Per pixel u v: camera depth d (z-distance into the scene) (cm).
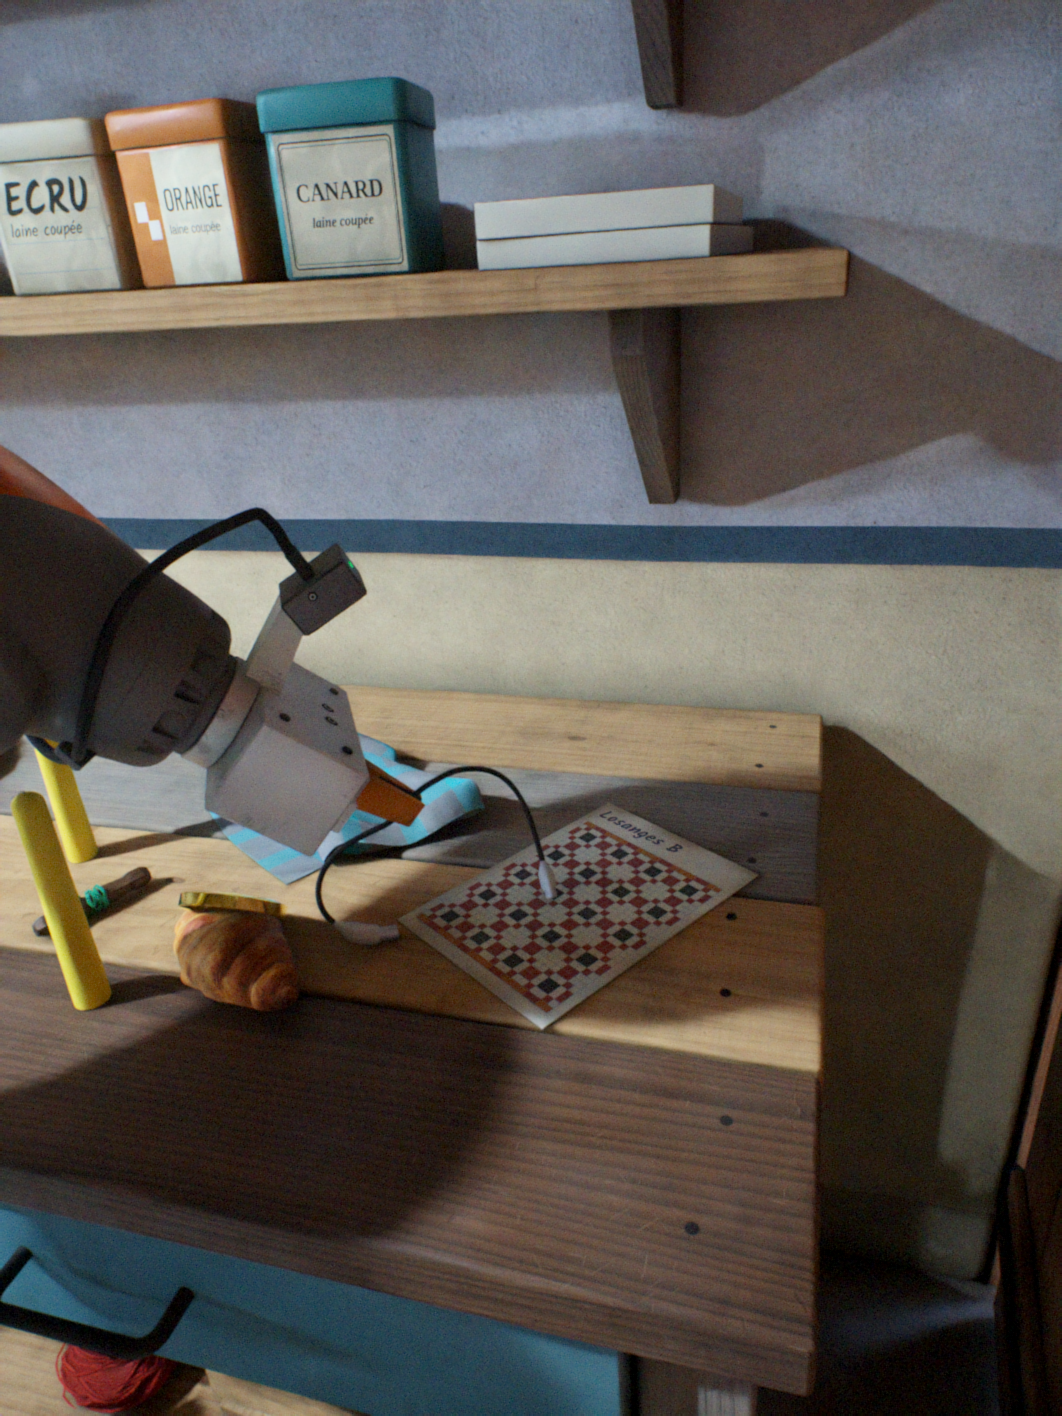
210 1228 46.9
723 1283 41.6
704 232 56.9
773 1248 42.9
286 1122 50.8
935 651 87.3
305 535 99.3
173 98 84.0
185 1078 54.0
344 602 51.5
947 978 102.1
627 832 73.9
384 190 66.8
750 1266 42.2
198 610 50.6
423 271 69.9
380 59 78.3
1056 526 80.2
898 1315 116.7
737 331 80.1
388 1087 52.5
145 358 95.4
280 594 52.3
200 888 70.7
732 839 72.5
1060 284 72.8
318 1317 51.3
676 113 74.4
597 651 96.3
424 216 69.4
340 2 77.3
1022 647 85.2
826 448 82.3
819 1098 50.4
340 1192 46.7
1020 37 67.2
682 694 95.8
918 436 80.0
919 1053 107.3
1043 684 86.1
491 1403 50.5
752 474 84.9
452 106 78.4
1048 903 95.2
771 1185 45.7
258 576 103.0
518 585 95.4
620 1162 47.3
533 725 92.1
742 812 75.8
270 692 53.1
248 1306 52.7
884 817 95.8
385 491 94.8
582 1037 55.6
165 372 95.5
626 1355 47.0
